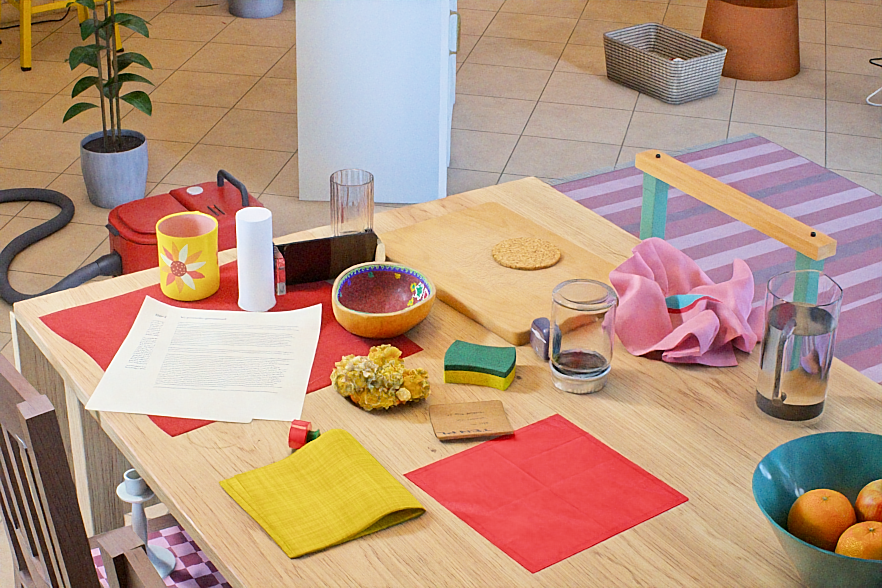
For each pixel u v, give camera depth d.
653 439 1.955
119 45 5.561
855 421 1.992
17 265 4.059
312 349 2.142
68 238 4.205
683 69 5.087
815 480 1.759
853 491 1.762
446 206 2.564
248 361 2.111
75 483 2.446
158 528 2.277
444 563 1.728
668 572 1.714
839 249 4.192
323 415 1.997
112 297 2.270
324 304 2.259
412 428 1.973
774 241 4.229
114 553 1.454
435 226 2.444
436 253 2.360
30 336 2.208
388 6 4.169
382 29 4.198
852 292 3.968
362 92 4.280
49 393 2.352
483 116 5.027
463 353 2.085
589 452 1.926
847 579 1.598
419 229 2.434
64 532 1.741
